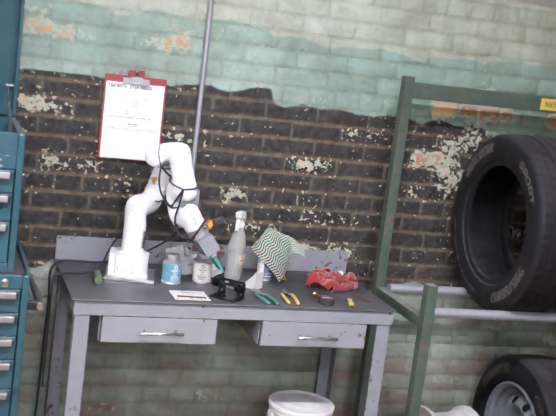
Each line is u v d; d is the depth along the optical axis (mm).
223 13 4032
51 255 4014
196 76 4050
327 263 4340
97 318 3624
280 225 4275
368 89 4269
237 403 4369
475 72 4399
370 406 3946
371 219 4386
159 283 3842
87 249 4029
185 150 3737
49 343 4079
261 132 4169
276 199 4242
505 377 4374
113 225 4065
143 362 4209
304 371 4435
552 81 4514
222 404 4348
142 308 3600
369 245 4412
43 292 4035
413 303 4521
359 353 4490
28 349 4063
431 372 4613
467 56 4372
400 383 4579
